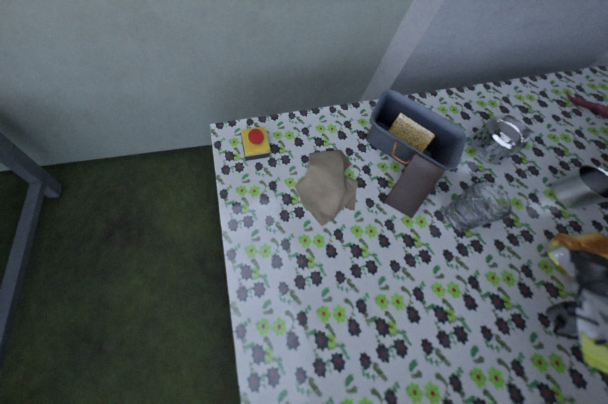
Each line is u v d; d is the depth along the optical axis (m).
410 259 0.767
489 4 0.959
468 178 0.888
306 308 0.710
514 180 0.883
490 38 1.089
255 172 0.906
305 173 0.902
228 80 1.261
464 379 0.636
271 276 0.749
